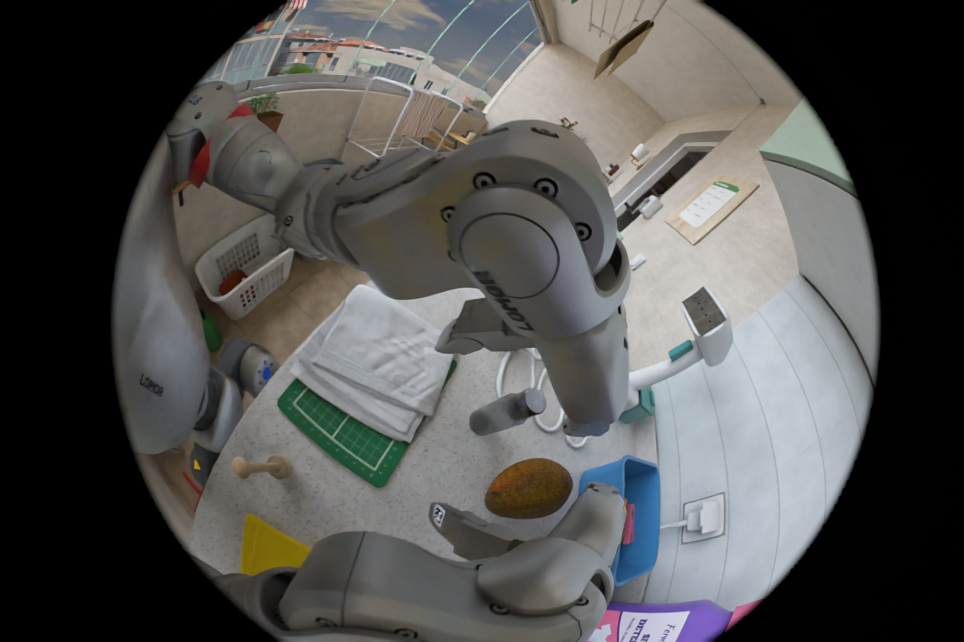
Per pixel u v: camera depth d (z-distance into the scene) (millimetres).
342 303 233
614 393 94
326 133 772
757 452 177
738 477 185
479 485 222
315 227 99
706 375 379
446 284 82
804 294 176
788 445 120
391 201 56
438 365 269
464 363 305
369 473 168
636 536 230
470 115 1926
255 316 761
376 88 793
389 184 59
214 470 66
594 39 918
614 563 149
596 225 51
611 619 92
